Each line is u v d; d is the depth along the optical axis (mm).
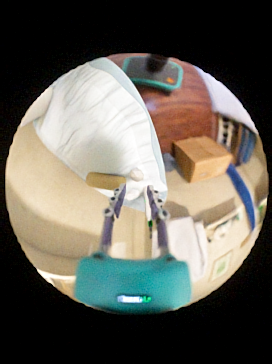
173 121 597
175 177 943
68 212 234
